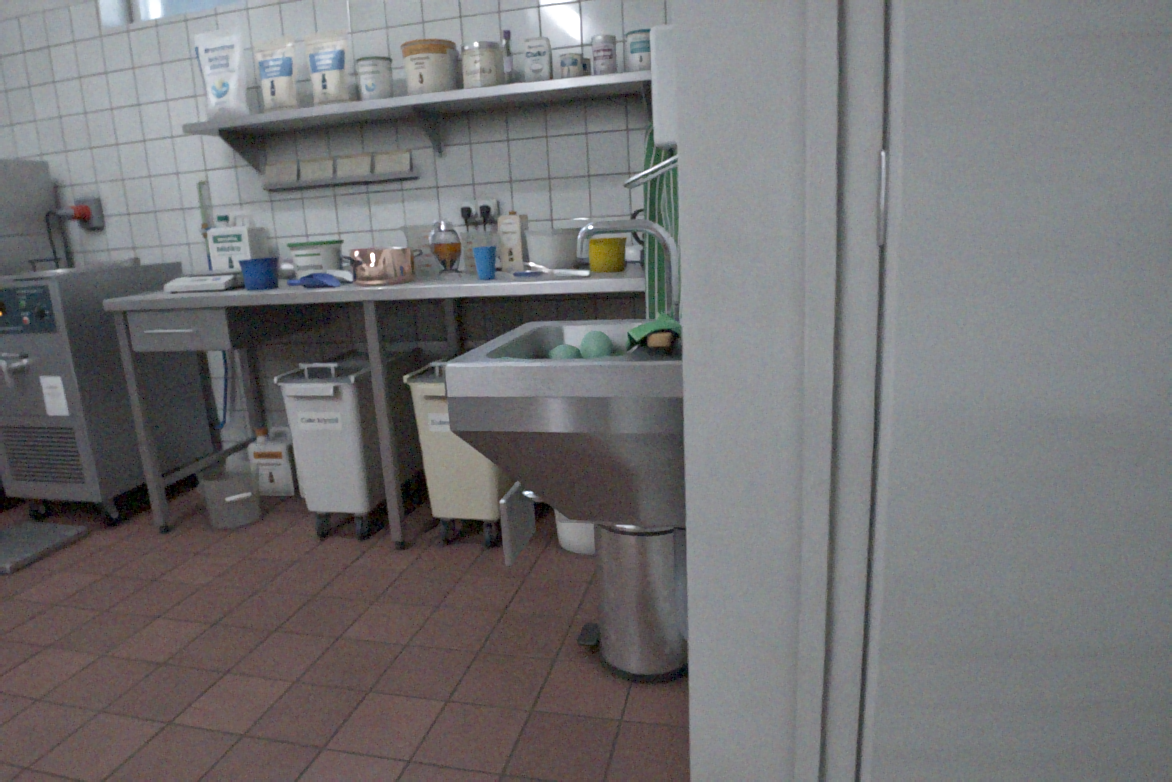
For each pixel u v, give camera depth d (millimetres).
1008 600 746
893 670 781
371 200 2907
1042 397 694
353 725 1587
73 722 1625
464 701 1654
